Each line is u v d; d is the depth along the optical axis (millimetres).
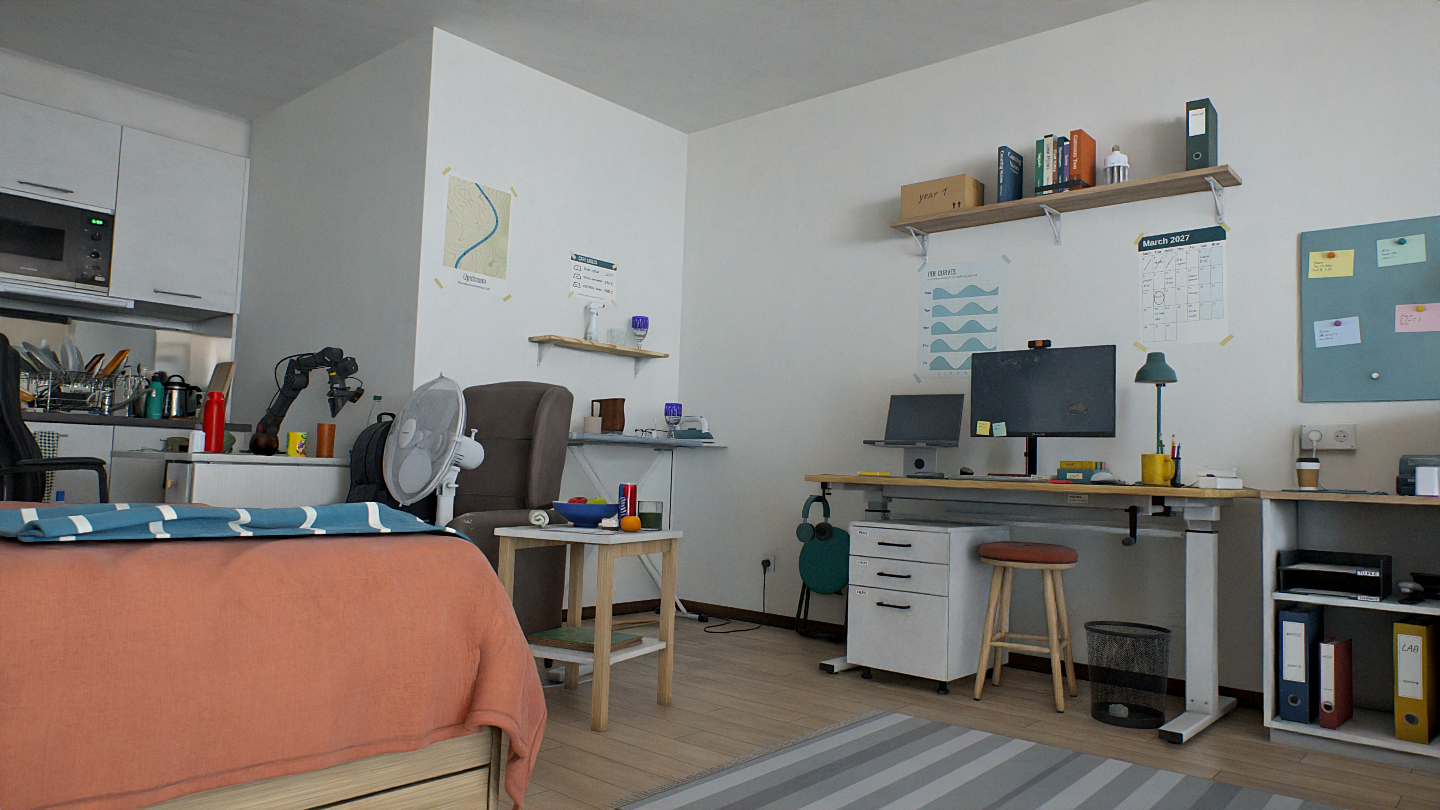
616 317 4753
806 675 3462
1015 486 3021
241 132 5155
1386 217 3035
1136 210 3556
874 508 3762
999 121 3955
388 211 4132
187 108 4950
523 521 3243
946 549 3207
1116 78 3643
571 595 3142
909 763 2423
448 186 4032
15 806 1091
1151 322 3489
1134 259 3548
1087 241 3671
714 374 4915
